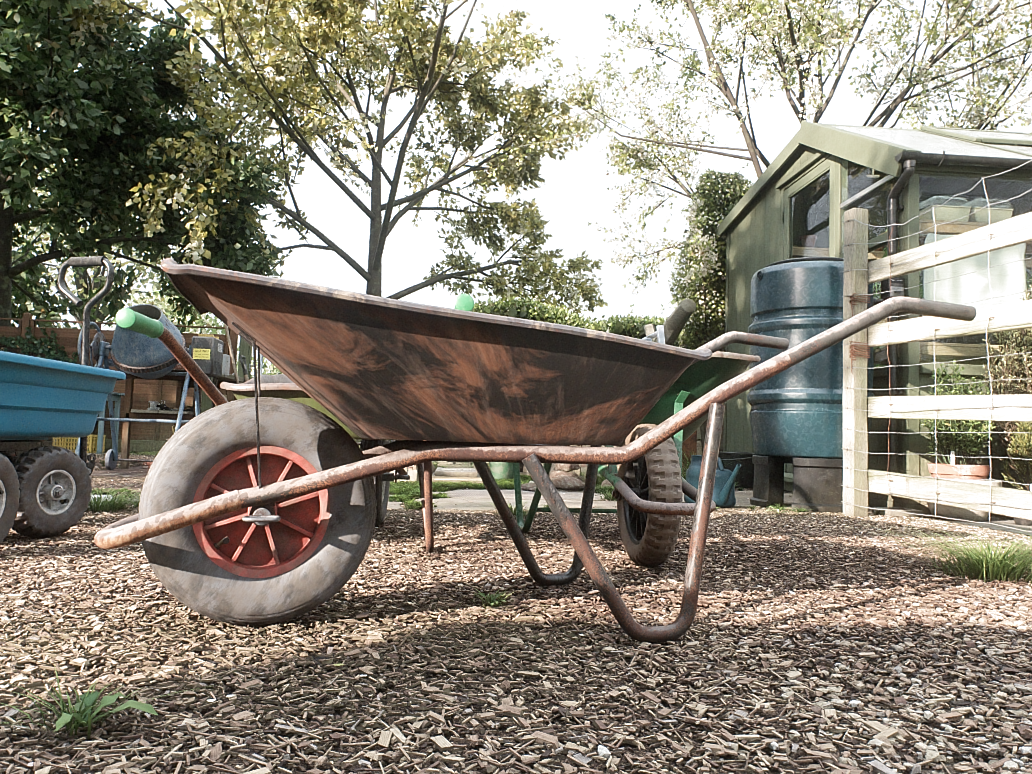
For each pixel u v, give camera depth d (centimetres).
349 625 136.2
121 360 518.5
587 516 179.5
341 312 116.0
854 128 519.5
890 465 409.3
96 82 1004.9
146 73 1093.3
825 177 599.8
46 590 155.9
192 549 128.5
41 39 1020.8
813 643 135.1
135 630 127.2
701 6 1031.9
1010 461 409.1
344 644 121.5
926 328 346.1
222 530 133.7
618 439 137.8
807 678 114.9
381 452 155.2
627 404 135.6
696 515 132.8
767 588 185.3
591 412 133.9
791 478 538.1
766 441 416.4
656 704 99.1
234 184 1071.6
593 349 129.9
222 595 129.1
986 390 394.0
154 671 106.3
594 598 164.9
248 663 112.8
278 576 132.9
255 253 1190.5
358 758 79.9
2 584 158.7
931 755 85.7
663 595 171.5
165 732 84.9
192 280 109.2
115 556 196.5
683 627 130.1
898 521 356.1
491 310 1024.7
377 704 96.6
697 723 92.3
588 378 131.3
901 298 144.2
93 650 113.9
